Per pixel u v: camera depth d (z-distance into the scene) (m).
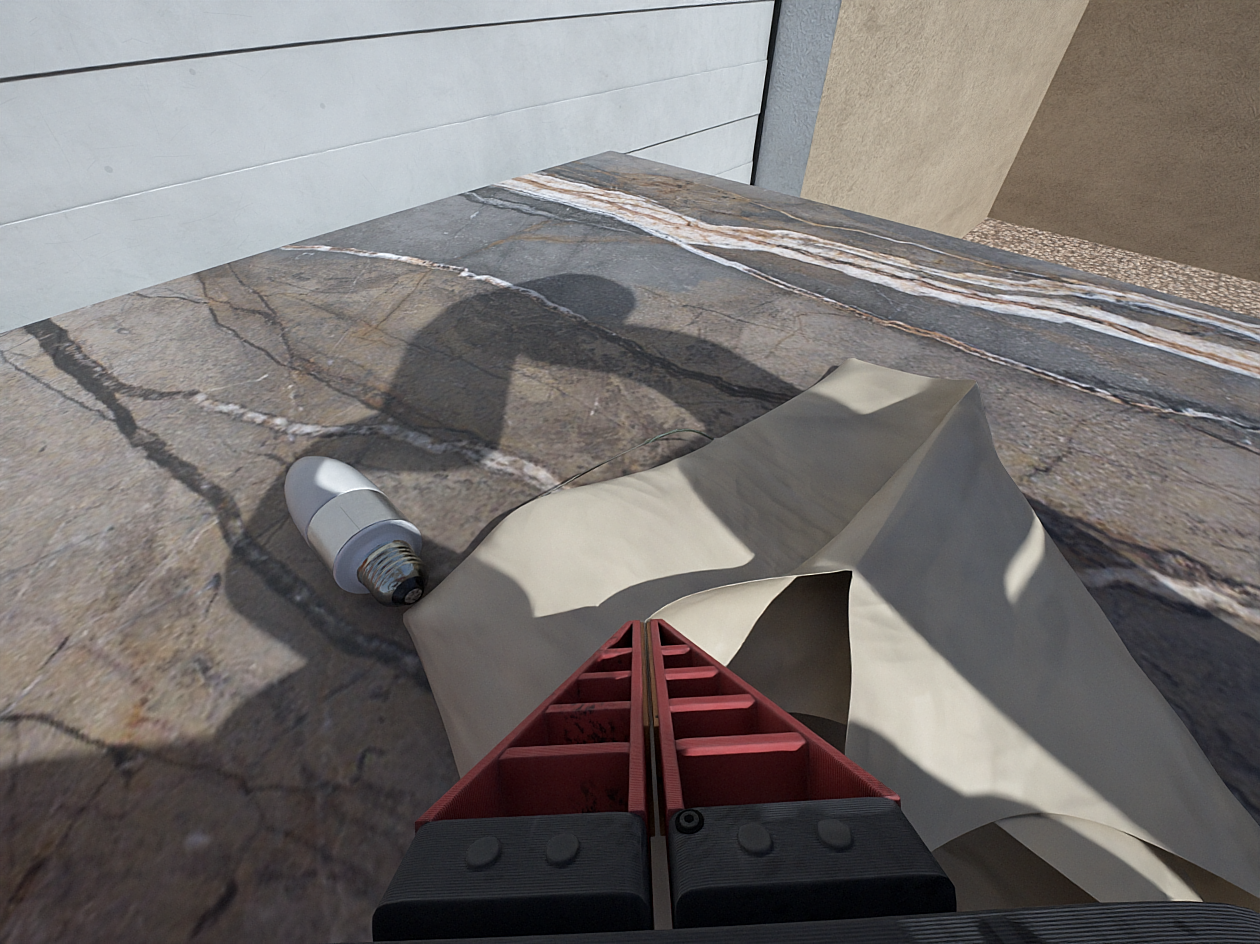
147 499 0.296
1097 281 0.475
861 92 1.159
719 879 0.056
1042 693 0.160
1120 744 0.151
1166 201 2.428
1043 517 0.276
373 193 0.646
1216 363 0.377
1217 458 0.305
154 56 0.453
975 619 0.176
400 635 0.233
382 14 0.559
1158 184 2.416
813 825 0.063
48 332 0.441
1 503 0.296
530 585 0.200
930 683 0.155
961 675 0.162
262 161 0.551
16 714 0.210
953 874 0.166
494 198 0.669
